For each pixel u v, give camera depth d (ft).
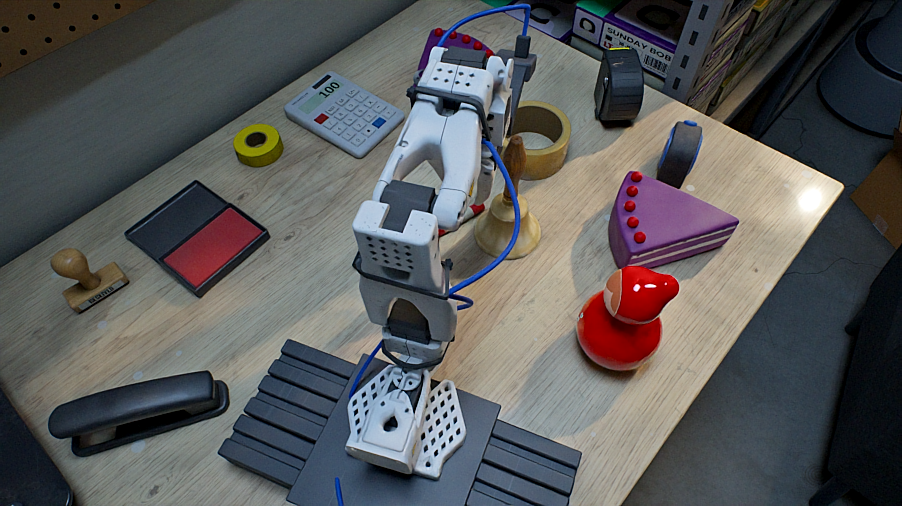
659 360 2.005
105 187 2.457
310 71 2.883
